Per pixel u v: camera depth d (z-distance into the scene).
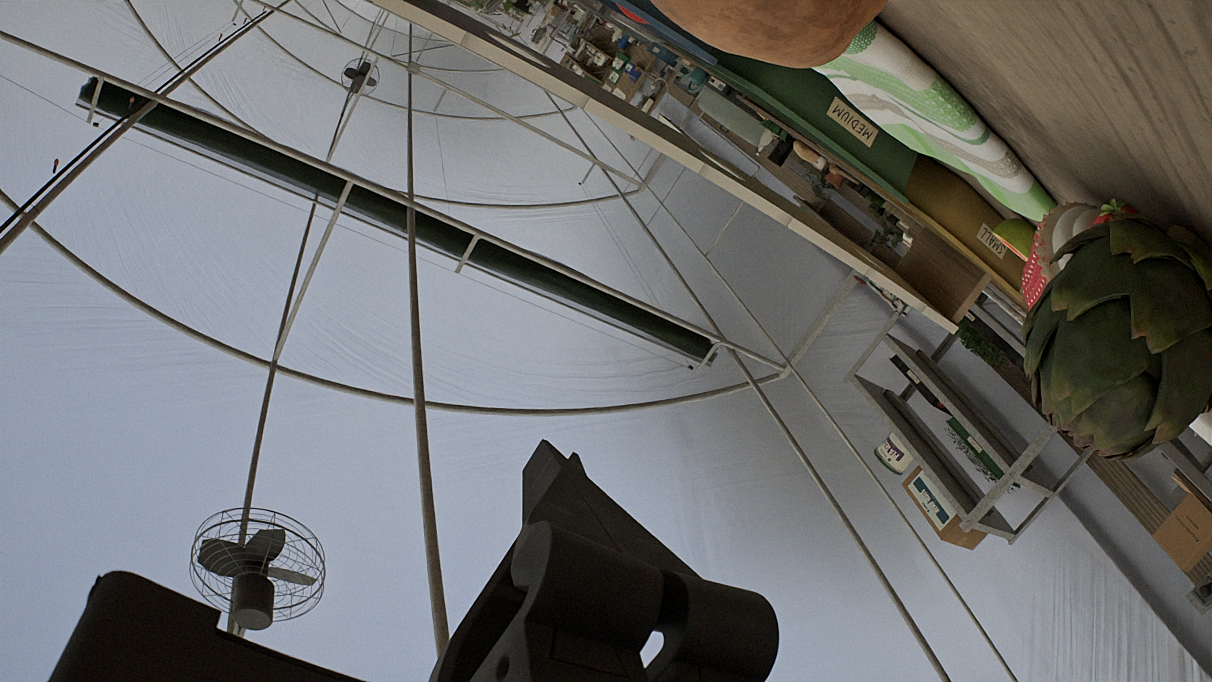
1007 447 2.553
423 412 1.986
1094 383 0.220
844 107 0.582
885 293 3.594
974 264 0.859
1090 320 0.224
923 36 0.284
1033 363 0.252
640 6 0.491
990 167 0.380
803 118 0.573
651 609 0.100
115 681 0.051
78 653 0.052
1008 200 0.423
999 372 2.993
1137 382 0.210
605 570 0.100
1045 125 0.270
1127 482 2.285
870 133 0.601
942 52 0.287
